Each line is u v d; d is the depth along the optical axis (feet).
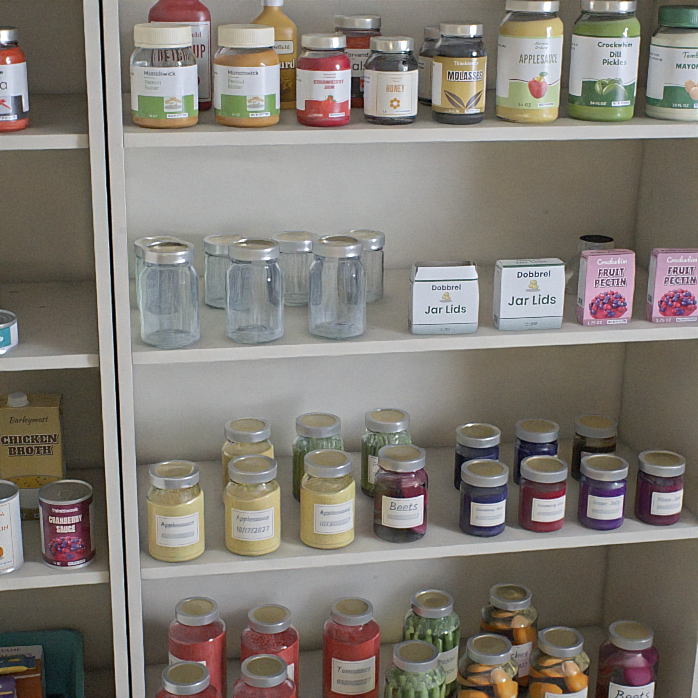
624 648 6.918
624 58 5.881
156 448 7.250
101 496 6.870
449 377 7.440
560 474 6.455
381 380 7.369
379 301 6.591
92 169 5.487
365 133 5.692
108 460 5.904
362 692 7.195
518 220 7.221
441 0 6.767
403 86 5.736
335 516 6.277
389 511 6.363
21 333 6.031
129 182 6.766
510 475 7.197
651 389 7.244
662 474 6.535
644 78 7.098
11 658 6.819
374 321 6.280
